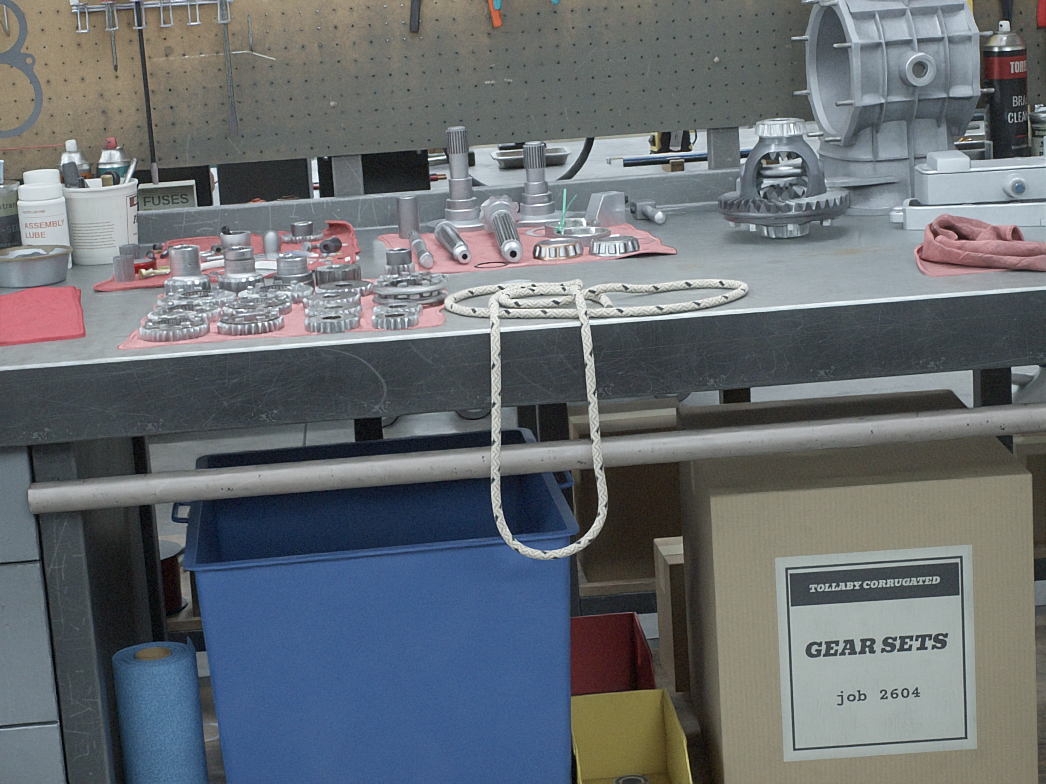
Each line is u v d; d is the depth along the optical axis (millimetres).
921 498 2869
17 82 3442
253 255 2975
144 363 2624
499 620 2844
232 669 2821
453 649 2847
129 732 2893
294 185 3803
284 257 3000
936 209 3131
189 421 2642
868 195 3303
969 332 2688
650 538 3922
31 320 2884
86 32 3406
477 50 3482
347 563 2804
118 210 3308
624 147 4333
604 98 3511
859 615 2899
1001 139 3473
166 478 2668
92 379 2624
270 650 2821
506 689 2868
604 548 3919
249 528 3348
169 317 2780
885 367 2689
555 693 2876
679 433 2707
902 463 2957
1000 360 2697
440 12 3466
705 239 3186
